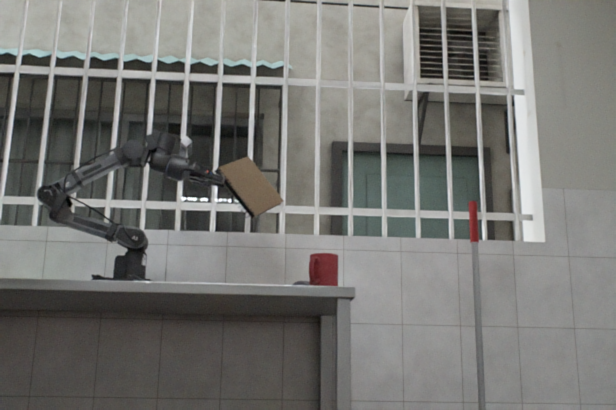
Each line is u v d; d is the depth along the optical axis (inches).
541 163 101.80
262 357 91.85
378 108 182.97
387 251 96.73
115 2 184.60
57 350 90.05
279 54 184.58
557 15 108.15
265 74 182.85
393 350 93.42
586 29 107.94
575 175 101.75
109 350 90.56
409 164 178.52
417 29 173.71
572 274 97.99
